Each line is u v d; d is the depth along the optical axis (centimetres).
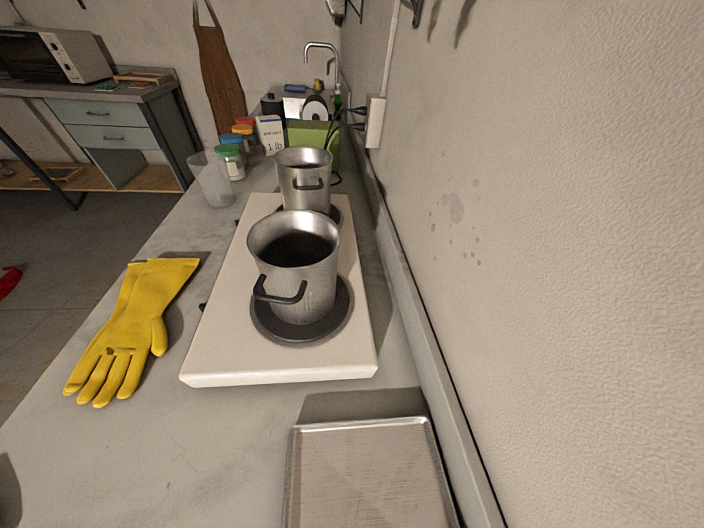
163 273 46.3
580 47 15.1
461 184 28.1
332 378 33.4
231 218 62.8
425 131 37.5
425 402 34.5
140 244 180.1
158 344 36.4
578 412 15.6
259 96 195.3
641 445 12.5
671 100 11.3
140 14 156.5
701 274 10.4
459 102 28.3
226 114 197.6
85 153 214.2
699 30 10.4
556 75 16.7
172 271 46.7
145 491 26.4
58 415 30.7
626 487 13.2
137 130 159.9
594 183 14.5
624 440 13.2
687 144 10.8
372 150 75.7
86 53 150.2
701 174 10.4
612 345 13.7
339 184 80.0
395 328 42.8
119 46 167.2
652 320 12.0
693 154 10.6
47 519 24.5
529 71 18.8
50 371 34.2
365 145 66.5
